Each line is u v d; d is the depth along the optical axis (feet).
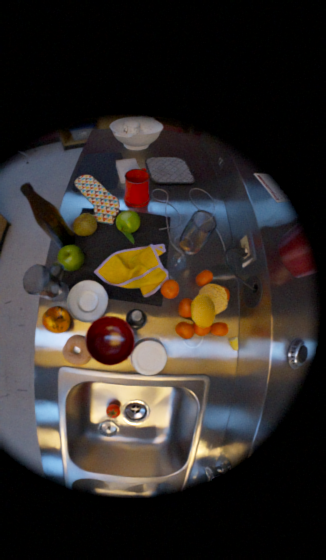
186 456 1.345
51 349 1.519
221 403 1.402
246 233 1.337
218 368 1.459
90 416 1.961
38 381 1.473
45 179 5.454
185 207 1.718
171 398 1.989
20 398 4.242
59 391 1.447
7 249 4.986
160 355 1.346
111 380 1.464
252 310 1.307
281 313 1.044
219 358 1.473
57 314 1.405
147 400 2.011
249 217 1.272
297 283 1.076
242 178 1.253
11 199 5.376
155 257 1.596
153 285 1.576
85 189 1.756
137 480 1.273
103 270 1.612
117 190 1.771
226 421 1.366
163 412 1.972
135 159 1.866
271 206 1.200
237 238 1.540
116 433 1.865
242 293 1.485
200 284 1.477
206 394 1.414
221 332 1.353
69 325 1.459
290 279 1.083
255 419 0.976
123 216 1.455
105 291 1.508
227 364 1.461
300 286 1.072
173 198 1.740
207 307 1.369
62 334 1.539
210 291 1.427
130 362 1.452
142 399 2.014
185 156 1.878
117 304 1.569
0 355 4.450
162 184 1.777
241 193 1.326
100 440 1.882
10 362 4.416
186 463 1.298
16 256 4.926
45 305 1.583
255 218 1.181
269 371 0.983
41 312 1.573
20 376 4.350
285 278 1.085
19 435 4.026
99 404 2.006
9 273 4.842
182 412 1.760
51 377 1.479
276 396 0.945
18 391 4.277
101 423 1.888
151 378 1.457
